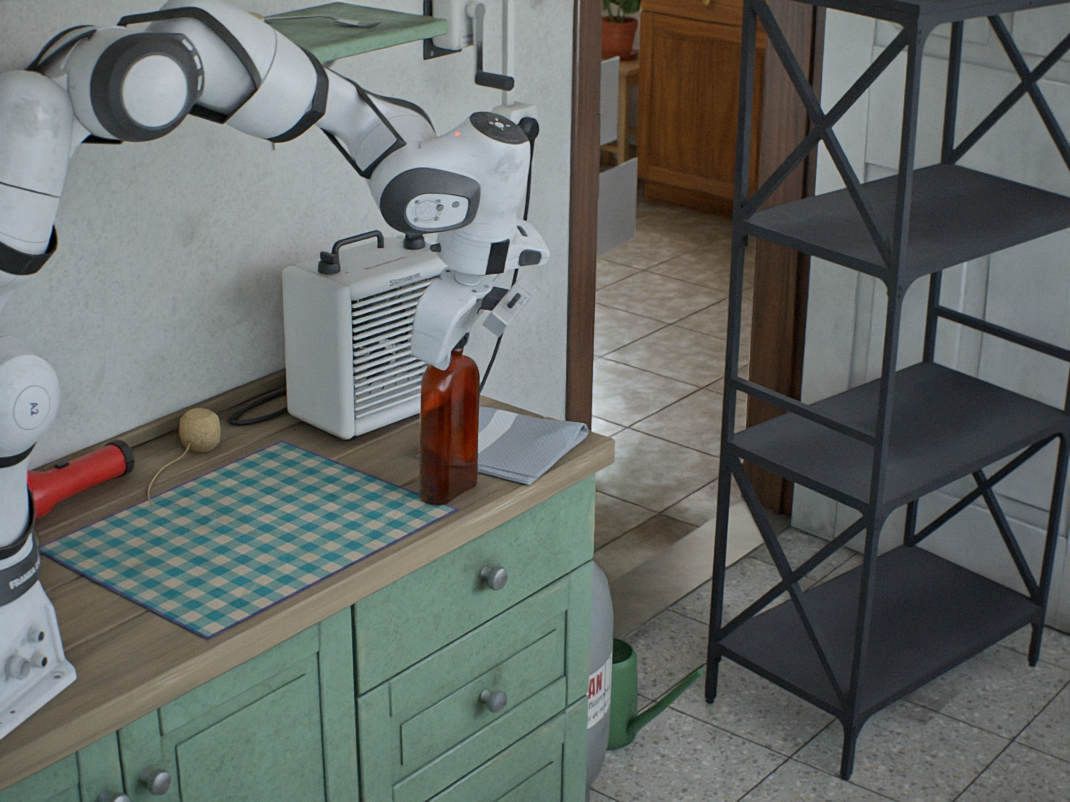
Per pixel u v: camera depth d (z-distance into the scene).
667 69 6.009
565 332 3.131
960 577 3.505
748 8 2.829
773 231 2.913
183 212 2.368
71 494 2.216
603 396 4.677
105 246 2.277
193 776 1.980
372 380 2.388
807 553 3.889
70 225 2.223
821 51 3.633
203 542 2.136
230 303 2.481
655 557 3.857
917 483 2.973
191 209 2.378
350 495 2.259
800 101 3.687
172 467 2.330
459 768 2.388
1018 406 3.279
